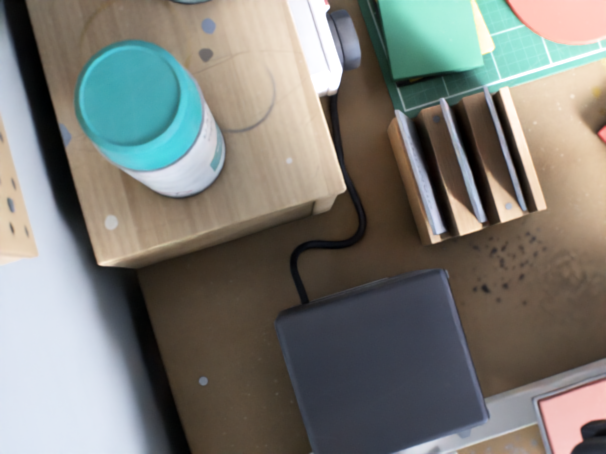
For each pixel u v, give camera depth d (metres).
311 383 0.622
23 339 0.507
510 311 0.826
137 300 0.911
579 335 0.825
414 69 0.799
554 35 0.831
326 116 0.834
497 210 0.773
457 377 0.623
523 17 0.831
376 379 0.623
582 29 0.831
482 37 0.814
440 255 0.828
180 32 0.667
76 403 0.575
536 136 0.835
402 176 0.820
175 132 0.465
